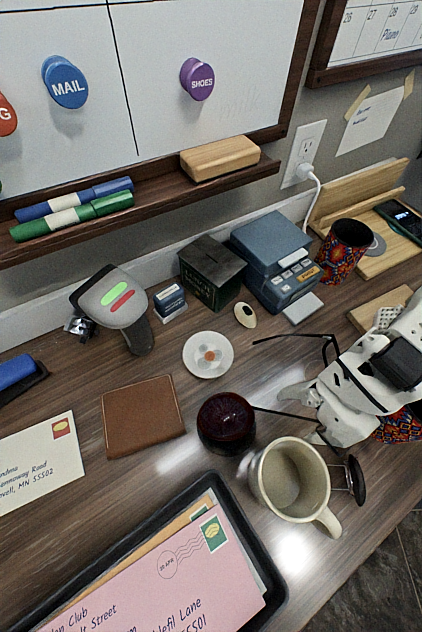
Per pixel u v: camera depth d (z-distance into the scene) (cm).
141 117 30.8
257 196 53.7
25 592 30.7
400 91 53.6
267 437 40.6
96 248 42.0
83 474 36.6
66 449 38.0
